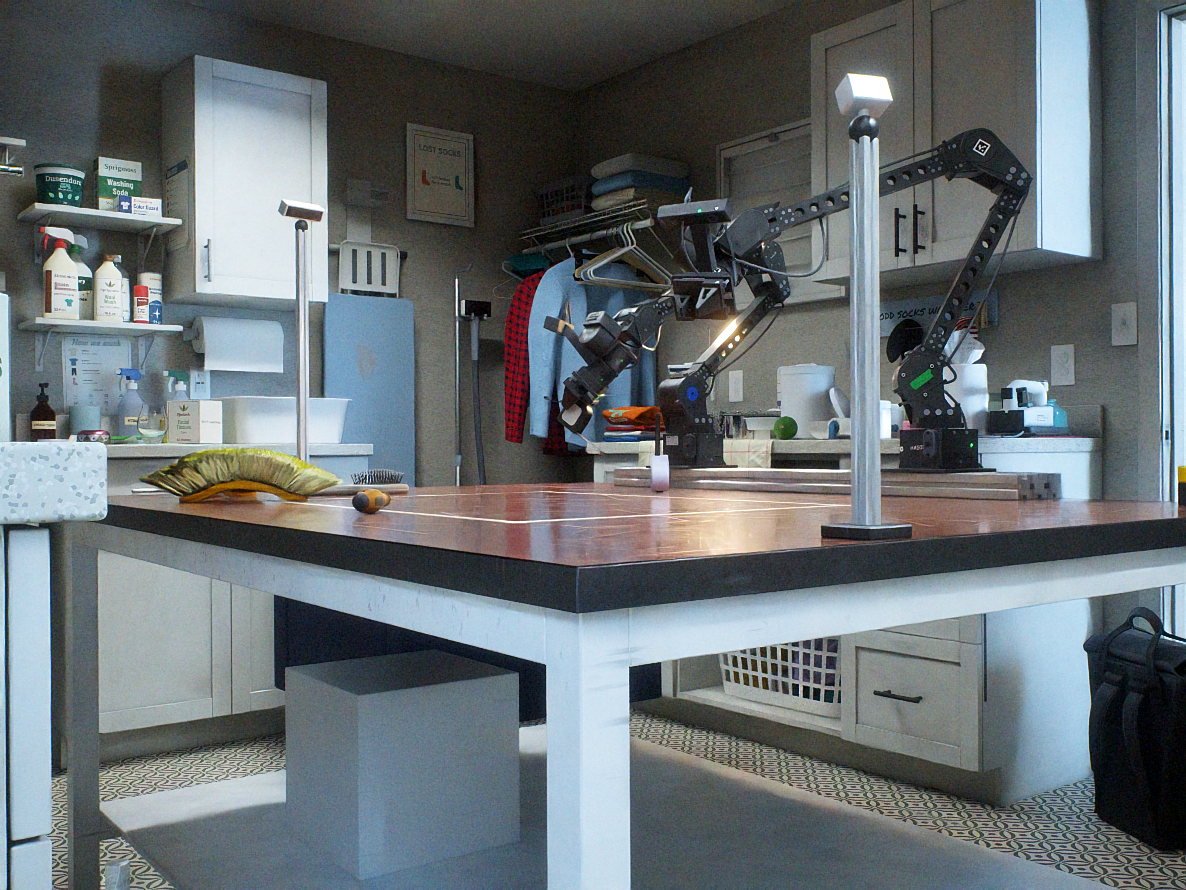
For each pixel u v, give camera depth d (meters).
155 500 1.986
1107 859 2.514
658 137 4.624
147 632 3.347
